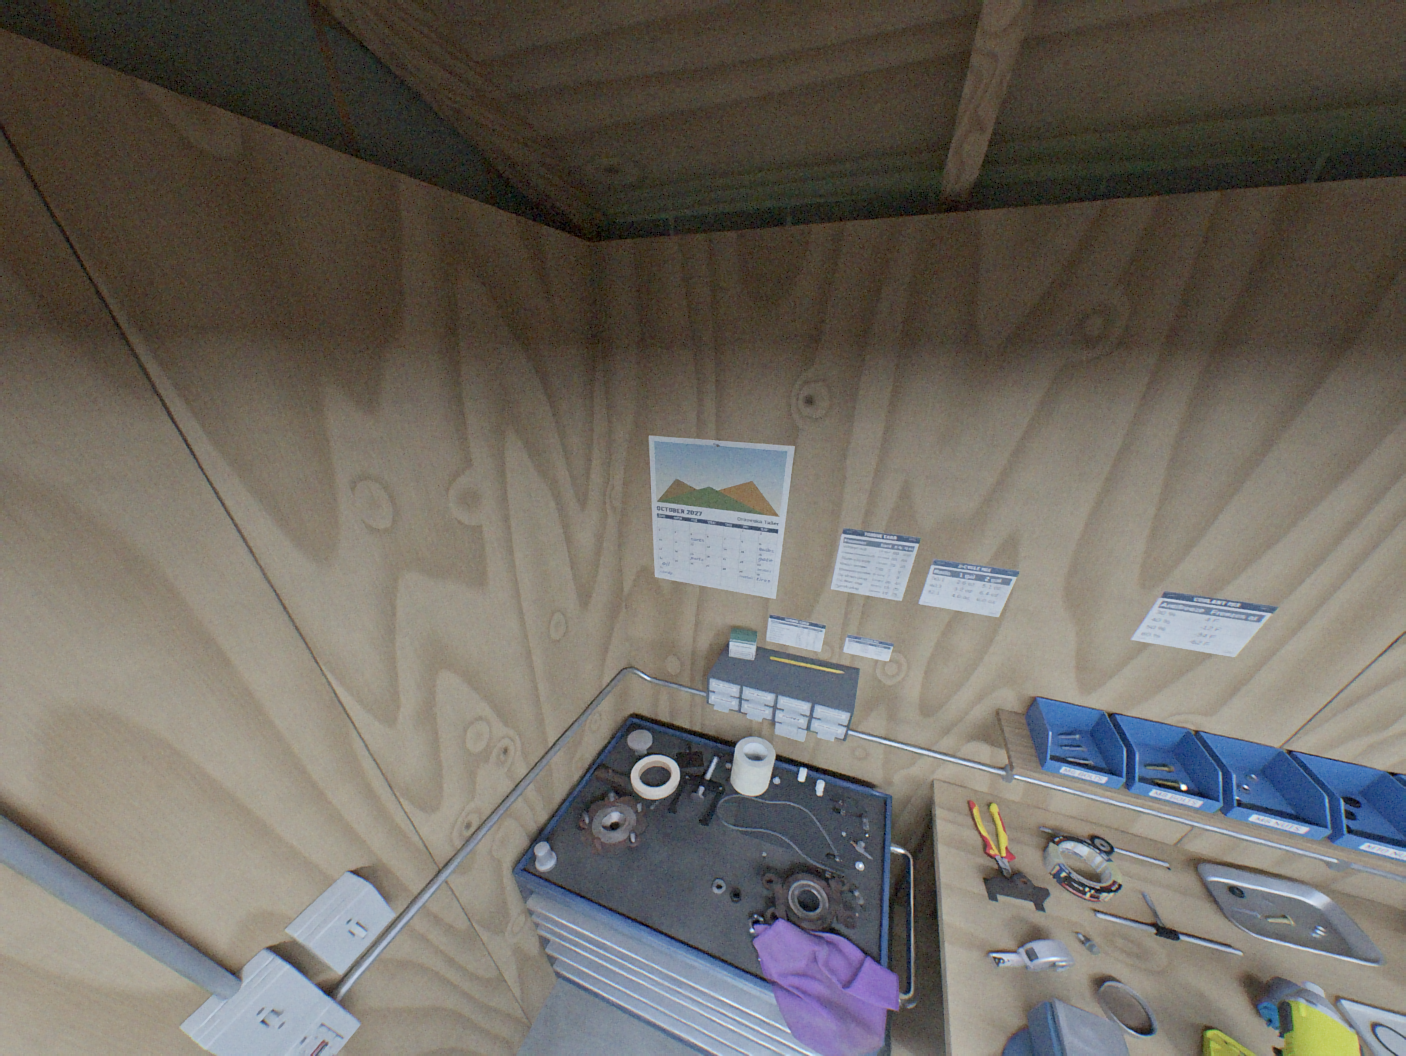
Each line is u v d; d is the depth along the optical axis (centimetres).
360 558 52.1
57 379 30.8
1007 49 41.9
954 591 83.6
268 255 39.3
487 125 59.7
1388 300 50.0
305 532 46.4
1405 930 79.9
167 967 43.5
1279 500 61.4
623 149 68.4
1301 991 59.9
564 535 86.7
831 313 69.1
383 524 53.8
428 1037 81.1
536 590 82.5
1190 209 51.7
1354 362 53.0
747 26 48.7
